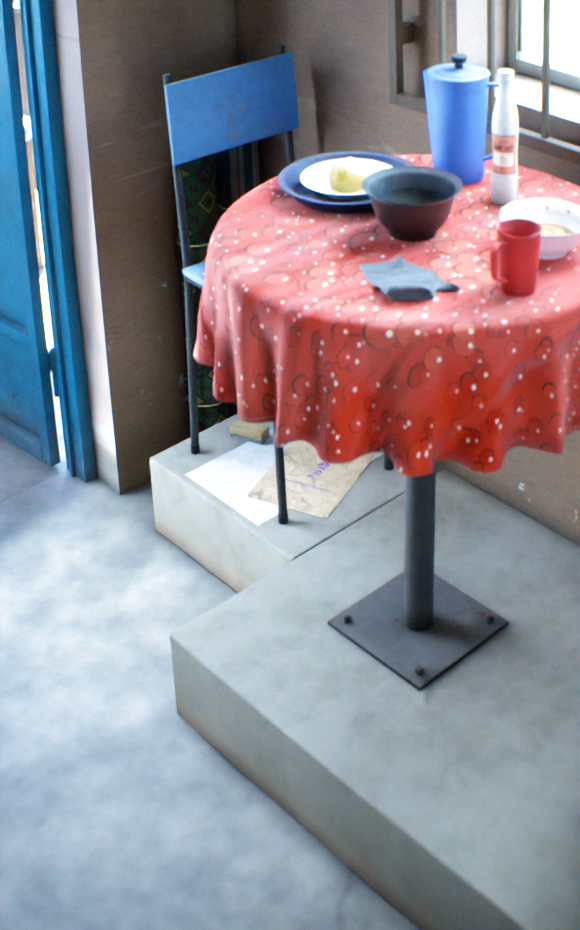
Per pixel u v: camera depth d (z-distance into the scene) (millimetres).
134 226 3338
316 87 3174
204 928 2342
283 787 2551
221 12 3307
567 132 2587
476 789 2318
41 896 2420
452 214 2414
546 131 2567
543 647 2634
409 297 2104
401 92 2878
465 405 2063
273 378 2198
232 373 2289
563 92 2737
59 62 3155
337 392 2074
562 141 2558
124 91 3185
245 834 2535
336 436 2106
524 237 2046
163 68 3242
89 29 3059
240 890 2415
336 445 2111
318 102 3185
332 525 3044
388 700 2535
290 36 3190
